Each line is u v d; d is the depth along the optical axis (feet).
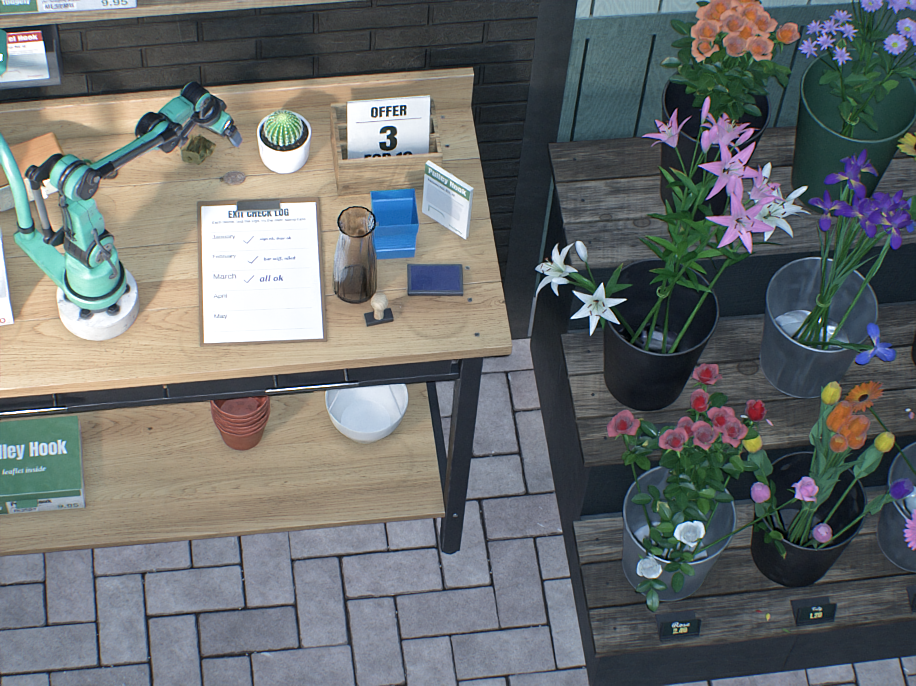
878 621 14.221
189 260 12.935
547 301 15.198
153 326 12.677
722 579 14.323
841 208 12.722
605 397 14.107
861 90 13.366
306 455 14.889
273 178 13.286
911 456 14.228
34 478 14.354
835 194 13.741
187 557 15.157
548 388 15.485
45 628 14.804
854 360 14.356
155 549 15.176
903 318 14.556
